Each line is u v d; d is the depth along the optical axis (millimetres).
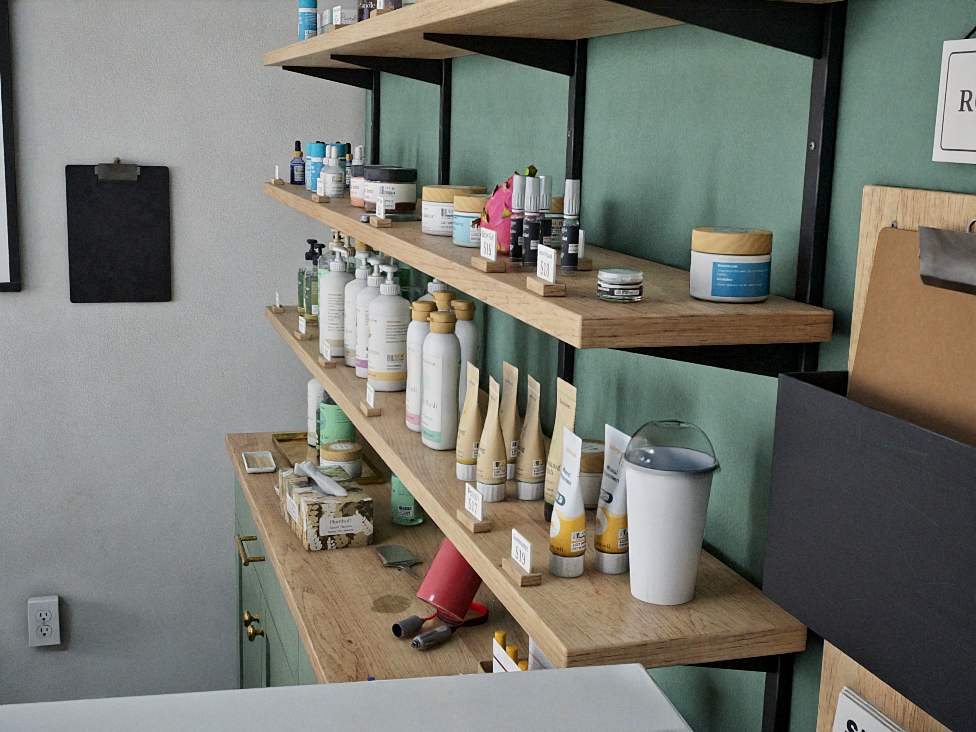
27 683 3025
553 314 1066
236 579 3017
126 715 872
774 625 1129
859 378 1026
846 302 1094
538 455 1467
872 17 1045
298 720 872
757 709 1268
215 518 3087
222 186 2935
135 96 2838
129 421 2976
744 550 1284
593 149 1638
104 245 2870
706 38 1328
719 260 1096
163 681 3128
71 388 2921
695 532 1157
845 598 971
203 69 2871
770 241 1107
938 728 972
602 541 1241
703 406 1361
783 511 1056
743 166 1261
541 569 1253
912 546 888
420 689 925
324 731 858
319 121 2974
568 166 1683
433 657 1769
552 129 1782
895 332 986
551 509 1395
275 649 2346
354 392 2034
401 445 1713
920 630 882
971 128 911
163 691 3133
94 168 2830
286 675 2209
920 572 880
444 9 1364
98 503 2992
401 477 1632
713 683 1359
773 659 1201
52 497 2956
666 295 1144
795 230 1171
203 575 3106
